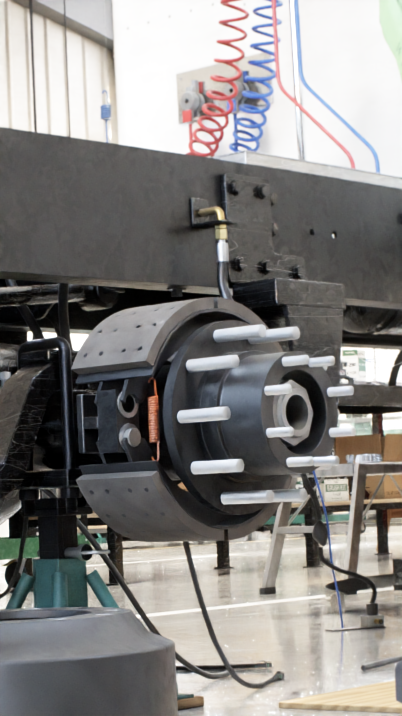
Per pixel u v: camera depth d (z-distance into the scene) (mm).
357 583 6785
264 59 5454
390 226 4245
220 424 3049
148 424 3164
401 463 7424
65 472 3289
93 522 8839
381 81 5164
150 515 3122
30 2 8582
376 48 5170
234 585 8209
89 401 3160
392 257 4246
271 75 5268
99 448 3119
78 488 3312
